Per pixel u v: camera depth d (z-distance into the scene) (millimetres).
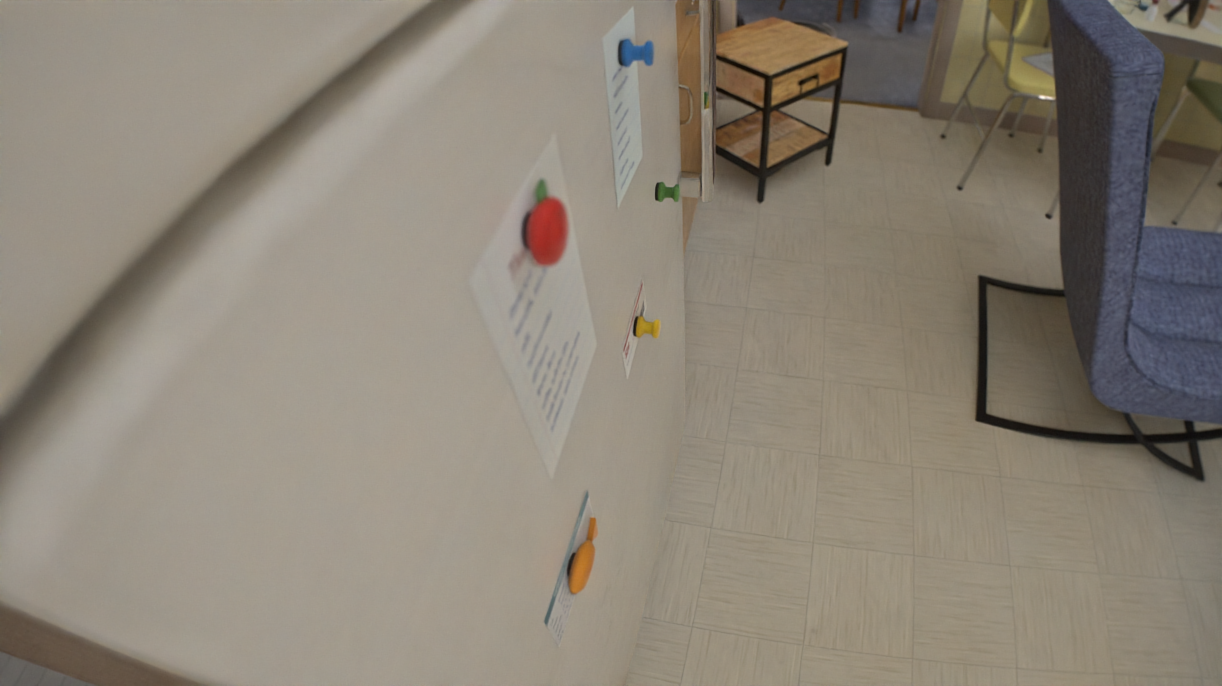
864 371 1525
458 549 289
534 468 389
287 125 183
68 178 92
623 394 636
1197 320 1119
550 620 463
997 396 1423
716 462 1395
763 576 1198
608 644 749
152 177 111
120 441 111
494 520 332
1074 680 946
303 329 169
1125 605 1020
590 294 468
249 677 153
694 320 1703
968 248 1808
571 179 389
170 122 113
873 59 2822
